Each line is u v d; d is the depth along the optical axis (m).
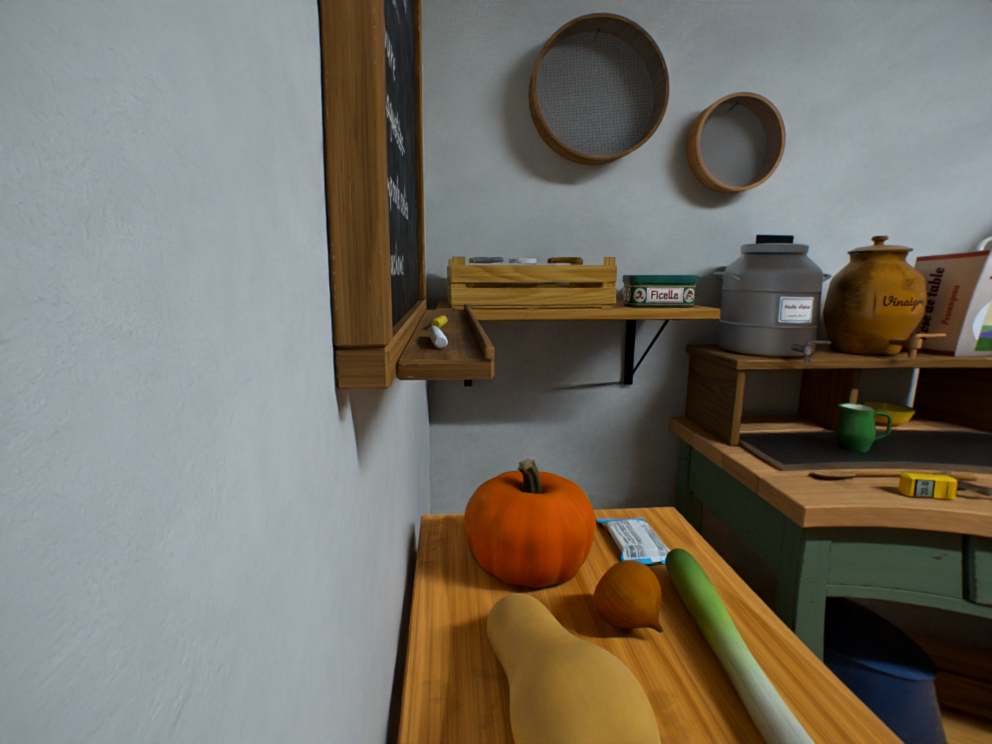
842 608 1.293
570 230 1.363
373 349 0.256
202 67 0.119
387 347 0.261
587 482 1.500
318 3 0.227
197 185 0.116
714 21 1.292
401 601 0.587
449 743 0.405
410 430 0.749
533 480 0.646
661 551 0.671
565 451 1.478
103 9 0.092
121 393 0.088
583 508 0.624
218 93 0.127
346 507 0.284
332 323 0.254
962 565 0.983
